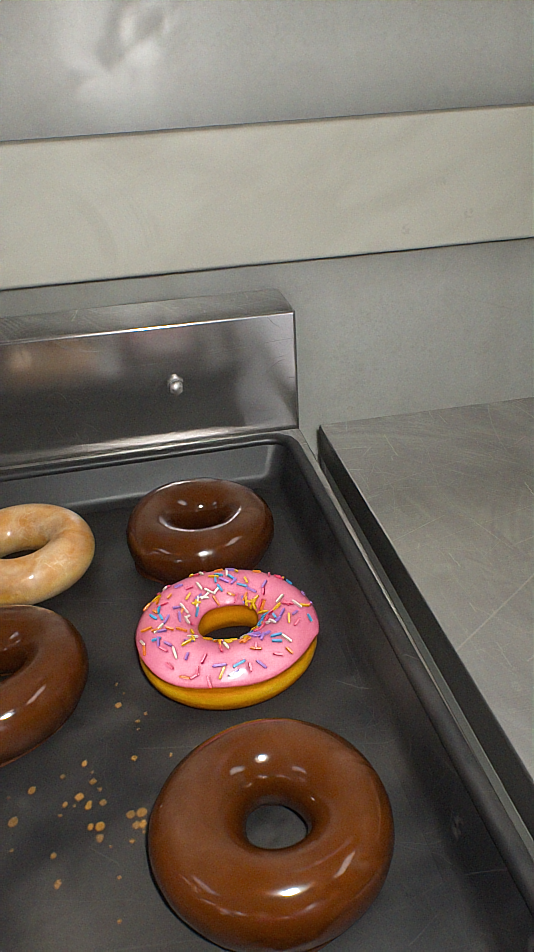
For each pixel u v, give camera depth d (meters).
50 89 0.553
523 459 0.572
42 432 0.603
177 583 0.406
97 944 0.272
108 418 0.608
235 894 0.255
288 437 0.548
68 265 0.575
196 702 0.354
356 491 0.551
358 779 0.290
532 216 0.624
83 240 0.568
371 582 0.395
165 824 0.281
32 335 0.573
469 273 0.680
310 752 0.303
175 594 0.394
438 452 0.588
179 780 0.296
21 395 0.585
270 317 0.593
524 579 0.446
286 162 0.569
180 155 0.553
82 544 0.453
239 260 0.597
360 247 0.610
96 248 0.573
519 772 0.337
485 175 0.601
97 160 0.544
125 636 0.416
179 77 0.565
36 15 0.530
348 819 0.274
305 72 0.579
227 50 0.562
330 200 0.588
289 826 0.309
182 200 0.568
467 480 0.549
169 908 0.282
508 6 0.584
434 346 0.708
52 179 0.545
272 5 0.554
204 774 0.297
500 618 0.417
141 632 0.375
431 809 0.308
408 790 0.320
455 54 0.593
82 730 0.359
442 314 0.694
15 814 0.321
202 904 0.257
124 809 0.320
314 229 0.596
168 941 0.271
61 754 0.347
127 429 0.615
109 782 0.332
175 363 0.596
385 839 0.275
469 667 0.386
